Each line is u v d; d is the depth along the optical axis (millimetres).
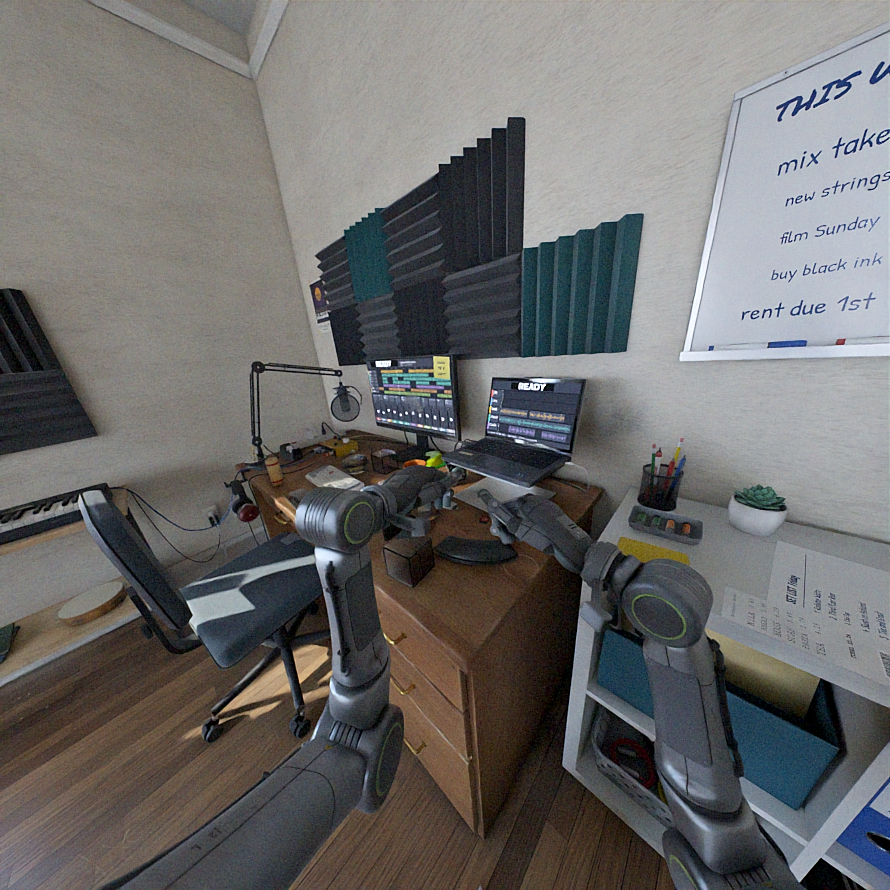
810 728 493
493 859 722
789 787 500
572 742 800
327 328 1786
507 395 966
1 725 1119
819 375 567
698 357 630
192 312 1504
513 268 879
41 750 1030
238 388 1707
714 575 532
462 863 721
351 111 1149
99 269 1265
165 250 1395
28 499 1240
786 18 478
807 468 615
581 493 889
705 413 700
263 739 997
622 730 899
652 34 578
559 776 846
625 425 827
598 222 727
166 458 1535
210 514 1670
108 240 1268
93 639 1447
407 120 996
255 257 1652
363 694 368
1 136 1052
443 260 1047
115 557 621
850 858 457
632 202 673
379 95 1041
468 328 1055
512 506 448
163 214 1370
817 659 395
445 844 751
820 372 565
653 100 603
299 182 1526
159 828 826
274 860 231
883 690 362
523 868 706
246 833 235
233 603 970
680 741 329
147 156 1303
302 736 986
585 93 671
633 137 640
